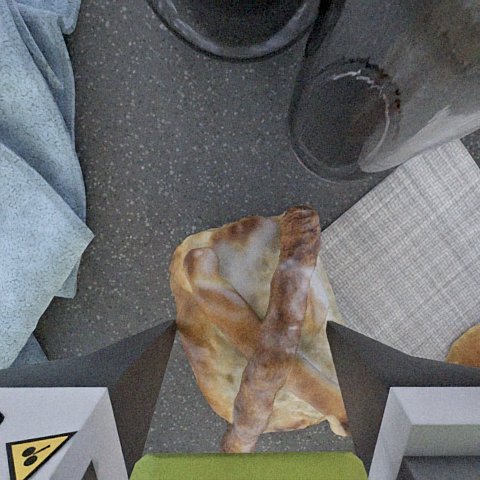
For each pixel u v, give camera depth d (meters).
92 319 0.149
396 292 0.158
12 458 0.053
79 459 0.059
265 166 0.146
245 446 0.135
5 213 0.129
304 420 0.149
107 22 0.133
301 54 0.141
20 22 0.117
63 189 0.136
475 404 0.068
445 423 0.063
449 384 0.078
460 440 0.065
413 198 0.152
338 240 0.152
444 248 0.157
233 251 0.128
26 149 0.131
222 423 0.161
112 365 0.083
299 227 0.125
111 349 0.095
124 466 0.081
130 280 0.148
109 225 0.144
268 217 0.138
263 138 0.145
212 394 0.130
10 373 0.078
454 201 0.154
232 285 0.123
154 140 0.141
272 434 0.164
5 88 0.119
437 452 0.066
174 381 0.156
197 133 0.142
